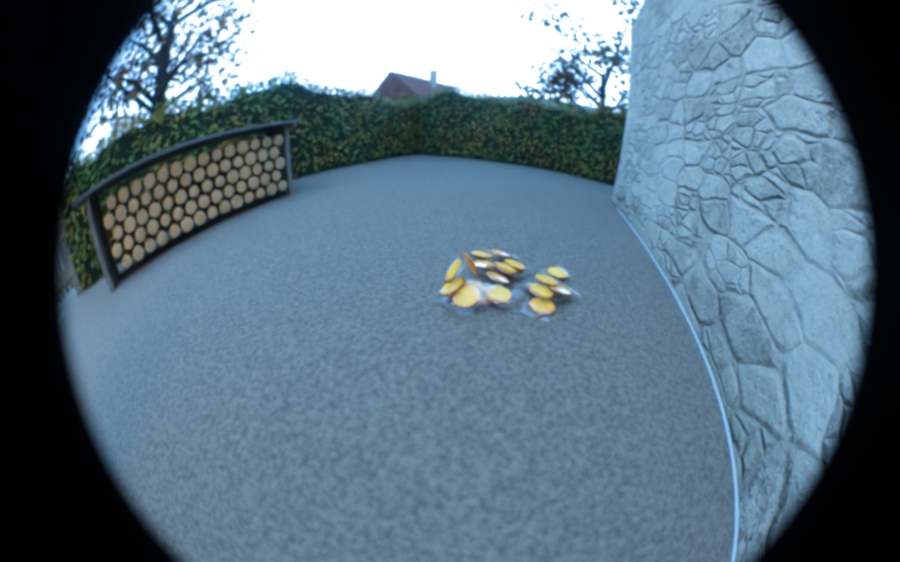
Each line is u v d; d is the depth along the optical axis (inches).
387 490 12.50
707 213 28.01
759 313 13.69
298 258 39.55
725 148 21.02
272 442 13.18
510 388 21.48
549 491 12.82
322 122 123.35
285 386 18.31
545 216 69.54
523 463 15.07
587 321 30.25
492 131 193.67
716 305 22.97
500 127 189.69
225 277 31.84
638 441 15.32
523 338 27.36
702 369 21.21
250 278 32.61
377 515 10.64
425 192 84.58
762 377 10.53
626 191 82.73
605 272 42.48
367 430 16.57
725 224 22.72
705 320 24.97
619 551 7.06
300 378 19.55
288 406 16.63
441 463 14.96
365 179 106.72
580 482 13.12
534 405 19.84
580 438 16.61
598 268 43.66
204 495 5.69
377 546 8.51
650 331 28.34
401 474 13.80
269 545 5.48
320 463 13.10
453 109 199.20
